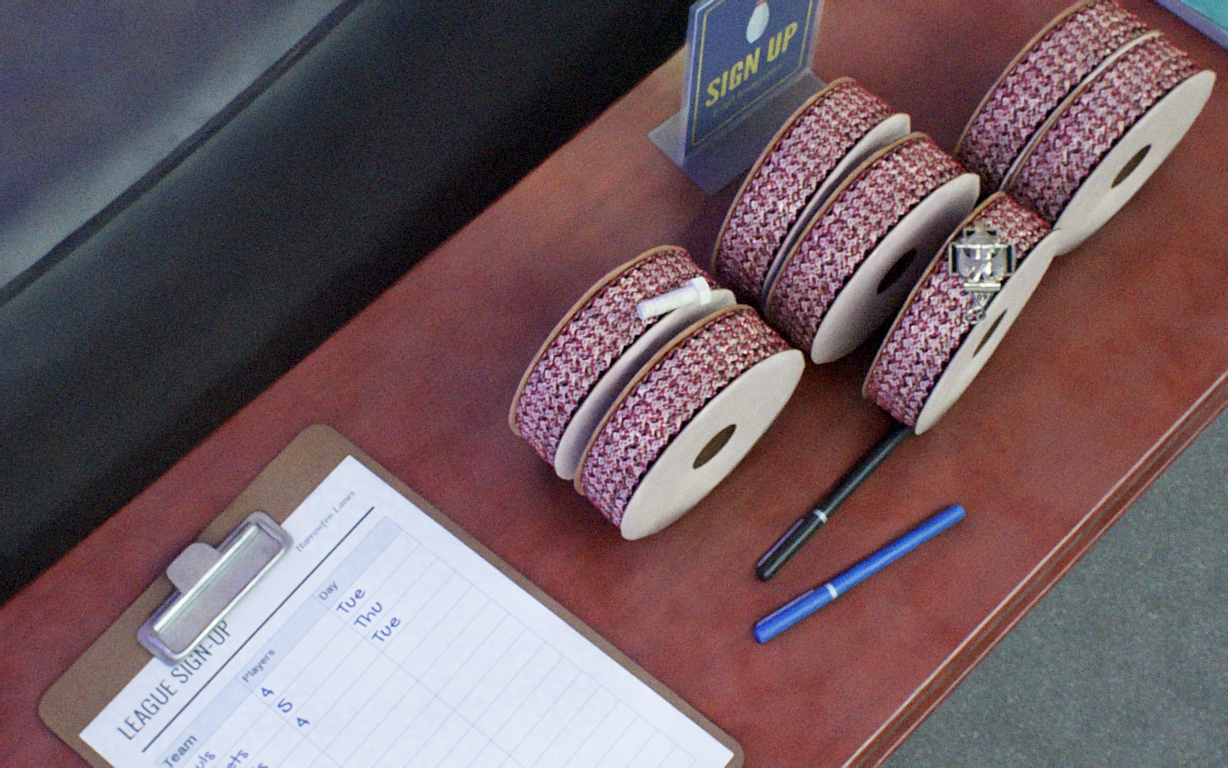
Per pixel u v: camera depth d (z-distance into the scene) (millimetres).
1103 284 1167
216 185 1057
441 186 1306
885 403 1065
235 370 1222
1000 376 1140
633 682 1052
